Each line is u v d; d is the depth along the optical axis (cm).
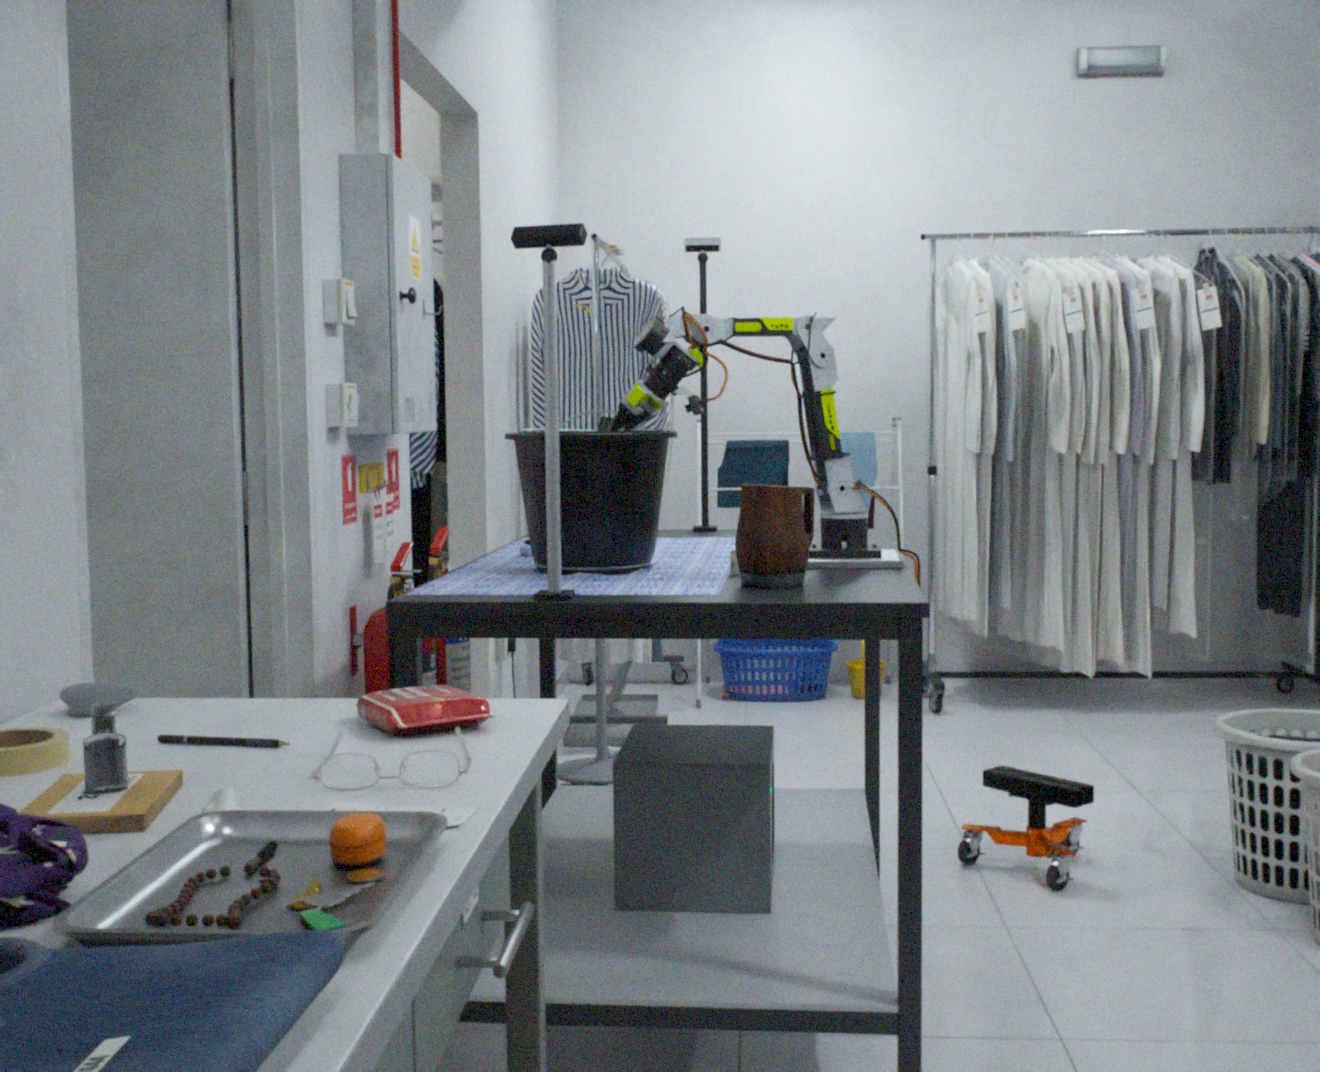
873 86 634.0
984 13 628.9
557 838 342.3
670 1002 248.8
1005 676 602.8
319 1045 79.1
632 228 645.0
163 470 274.9
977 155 633.6
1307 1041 283.9
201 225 271.4
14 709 166.8
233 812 116.7
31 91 171.6
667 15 637.0
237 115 274.2
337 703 170.5
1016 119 631.4
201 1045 70.3
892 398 643.7
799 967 262.4
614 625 244.8
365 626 305.1
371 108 312.5
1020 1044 284.0
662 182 642.6
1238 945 334.1
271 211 273.9
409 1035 103.9
